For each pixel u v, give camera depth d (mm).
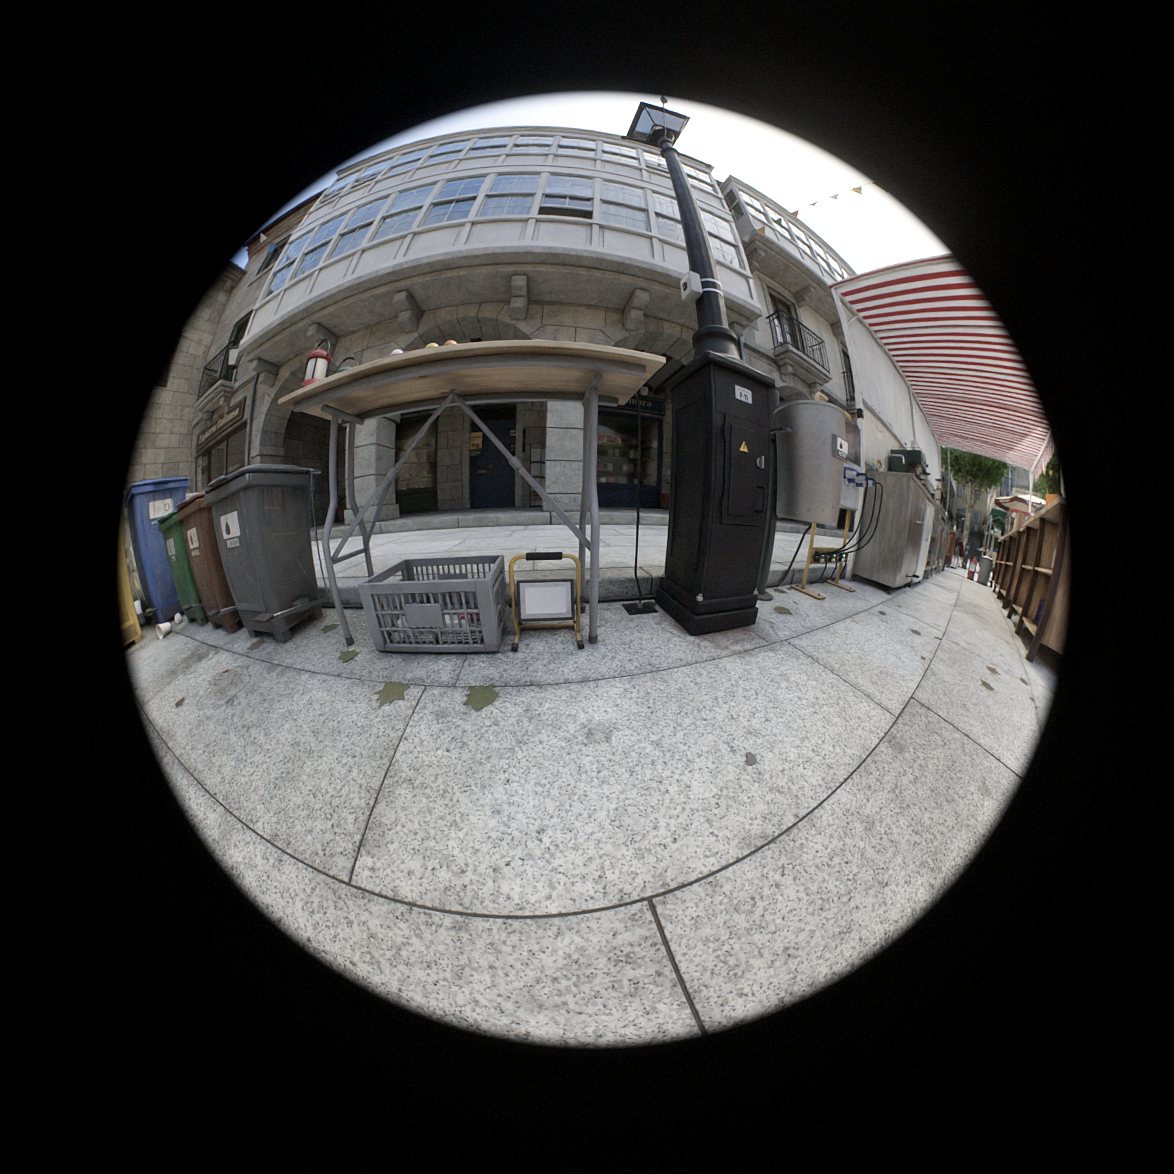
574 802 284
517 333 2706
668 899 135
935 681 302
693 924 95
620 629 826
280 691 302
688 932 86
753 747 353
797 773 272
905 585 1179
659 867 180
